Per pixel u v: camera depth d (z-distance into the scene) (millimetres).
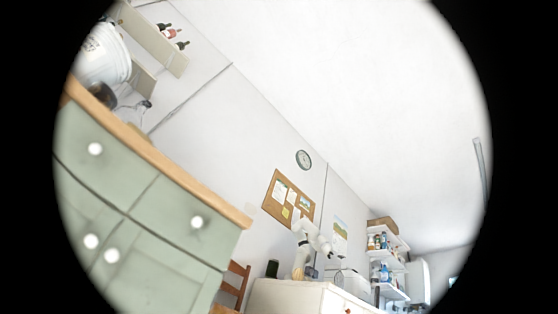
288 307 930
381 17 1352
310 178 2173
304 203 1912
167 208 546
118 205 461
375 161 2332
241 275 1162
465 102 1531
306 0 1428
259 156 1747
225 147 1523
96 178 446
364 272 2221
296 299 932
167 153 1191
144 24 1187
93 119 484
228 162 1488
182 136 1306
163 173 584
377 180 2536
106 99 555
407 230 3114
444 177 2167
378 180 2531
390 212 2912
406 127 1912
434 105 1666
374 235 2611
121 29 1240
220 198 653
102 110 492
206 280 538
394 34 1402
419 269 2970
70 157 414
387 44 1470
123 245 435
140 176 526
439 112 1691
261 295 1111
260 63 1912
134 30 1235
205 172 1324
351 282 1304
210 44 1873
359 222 2590
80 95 456
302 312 858
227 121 1643
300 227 1493
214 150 1443
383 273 2092
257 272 1296
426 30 1293
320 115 2124
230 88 1828
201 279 530
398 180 2427
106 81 643
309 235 1408
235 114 1741
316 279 1643
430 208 2598
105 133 497
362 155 2329
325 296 846
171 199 563
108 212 439
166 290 464
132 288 413
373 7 1322
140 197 523
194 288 513
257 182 1612
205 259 562
